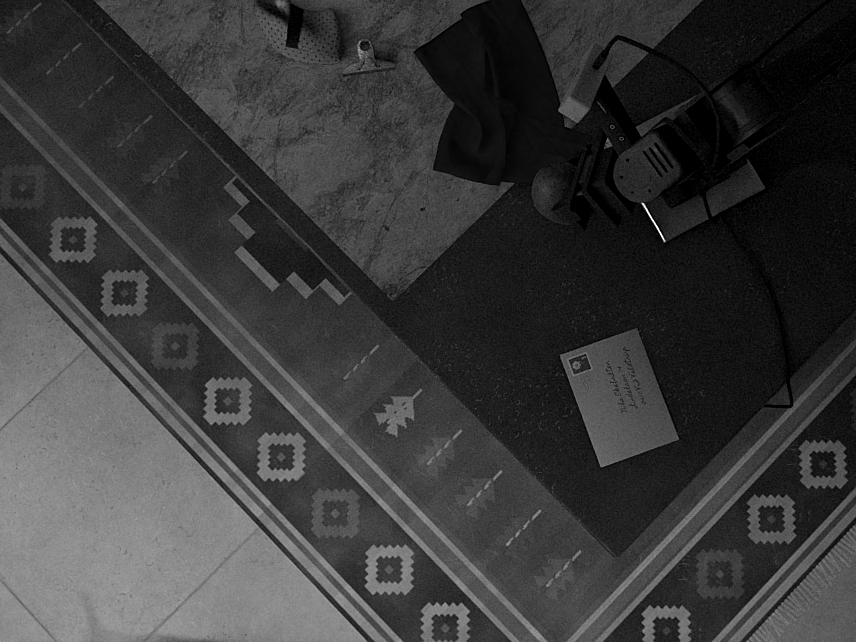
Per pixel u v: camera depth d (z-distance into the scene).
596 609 1.729
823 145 1.049
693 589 1.735
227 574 1.738
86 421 1.773
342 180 1.039
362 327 1.794
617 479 0.999
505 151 1.031
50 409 1.775
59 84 1.853
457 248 1.030
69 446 1.766
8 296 1.803
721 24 1.066
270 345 1.789
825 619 1.735
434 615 1.726
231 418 1.770
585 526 0.993
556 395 1.010
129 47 1.058
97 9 1.063
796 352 1.018
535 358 1.015
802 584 1.741
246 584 1.736
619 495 0.997
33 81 1.854
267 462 1.760
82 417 1.774
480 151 1.037
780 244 1.034
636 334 1.017
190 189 1.827
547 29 1.063
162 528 1.748
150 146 1.838
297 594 1.734
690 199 1.029
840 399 1.783
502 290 1.024
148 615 1.727
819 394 1.784
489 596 1.731
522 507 1.752
